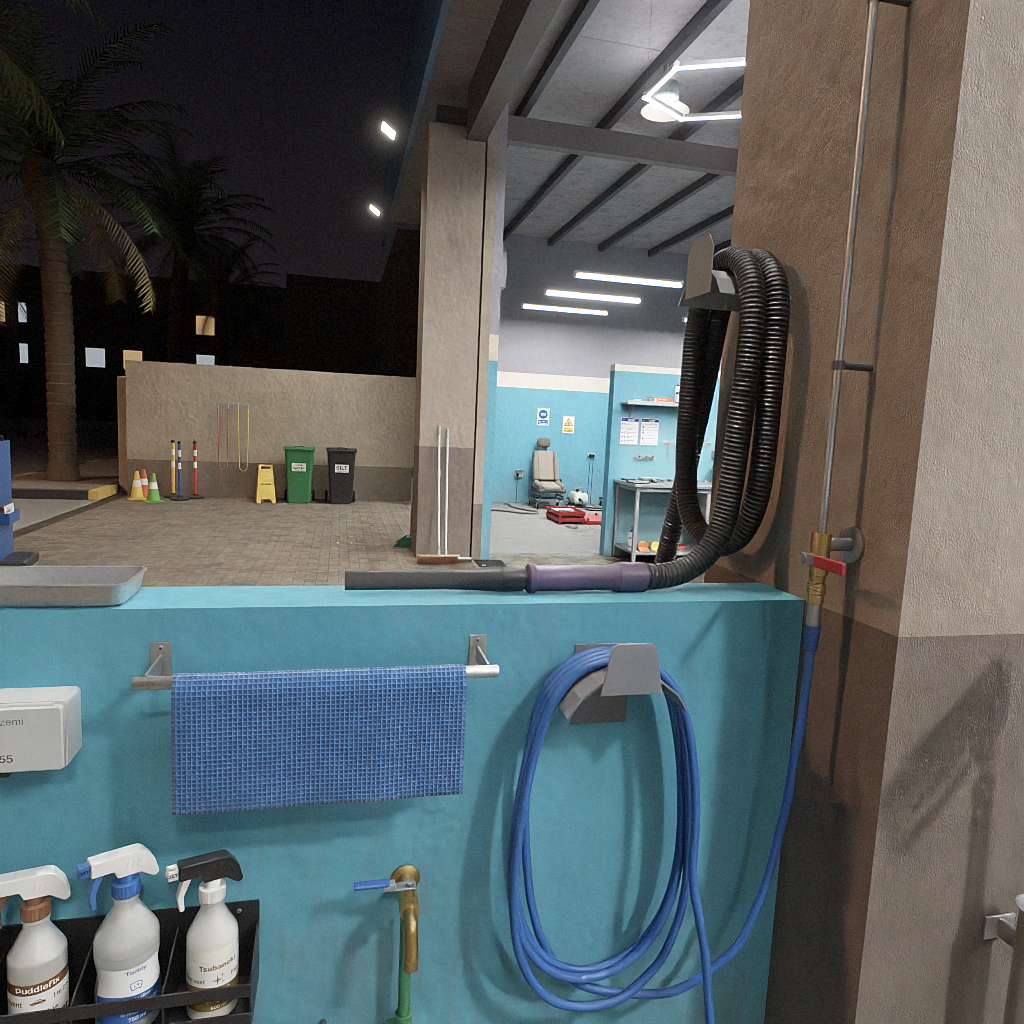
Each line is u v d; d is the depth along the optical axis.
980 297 1.055
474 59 6.777
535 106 7.720
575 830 1.271
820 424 1.284
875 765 1.140
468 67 6.936
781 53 1.418
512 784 1.231
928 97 1.059
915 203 1.080
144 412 12.033
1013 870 1.213
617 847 1.295
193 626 1.078
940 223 1.034
